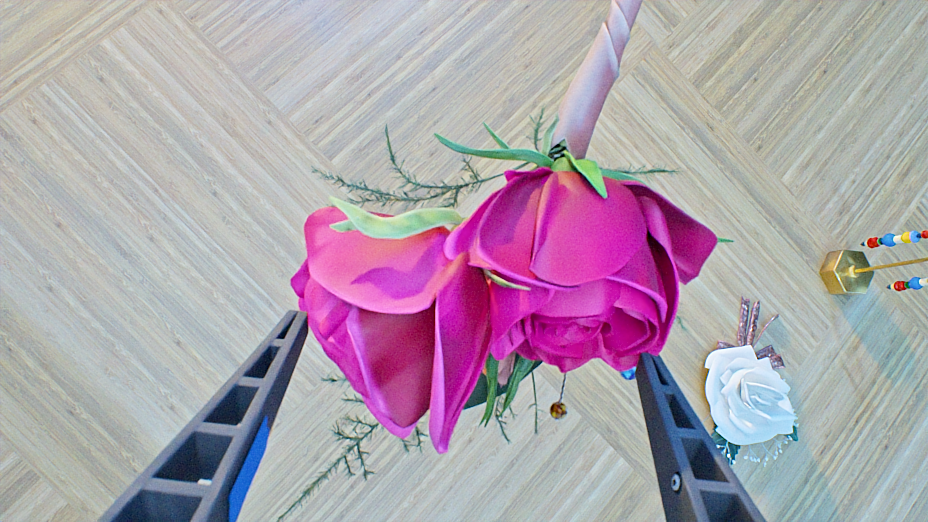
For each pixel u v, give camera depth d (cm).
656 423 12.2
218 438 10.3
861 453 54.3
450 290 11.3
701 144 55.0
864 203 58.2
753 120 56.6
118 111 44.4
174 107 45.4
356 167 47.8
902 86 61.3
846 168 58.3
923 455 55.8
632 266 11.7
